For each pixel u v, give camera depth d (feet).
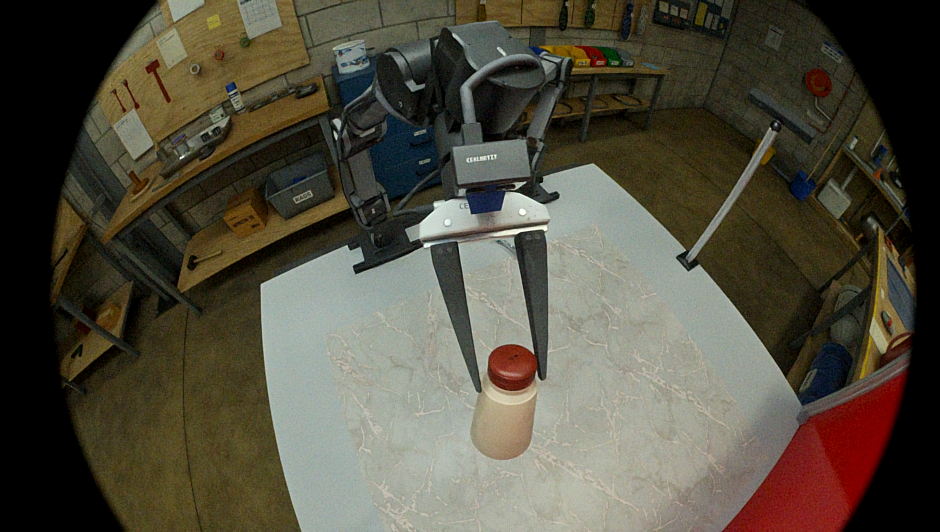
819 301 4.839
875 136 3.704
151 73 2.408
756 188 7.323
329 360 2.106
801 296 4.950
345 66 3.985
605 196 3.111
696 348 2.090
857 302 2.604
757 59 7.144
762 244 5.875
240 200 4.793
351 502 1.551
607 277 2.494
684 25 6.582
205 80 3.312
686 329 2.197
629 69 6.295
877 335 1.610
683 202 6.618
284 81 4.372
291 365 2.078
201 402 3.900
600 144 8.017
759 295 5.015
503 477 1.666
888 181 3.816
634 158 7.662
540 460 1.719
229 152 3.211
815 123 6.212
